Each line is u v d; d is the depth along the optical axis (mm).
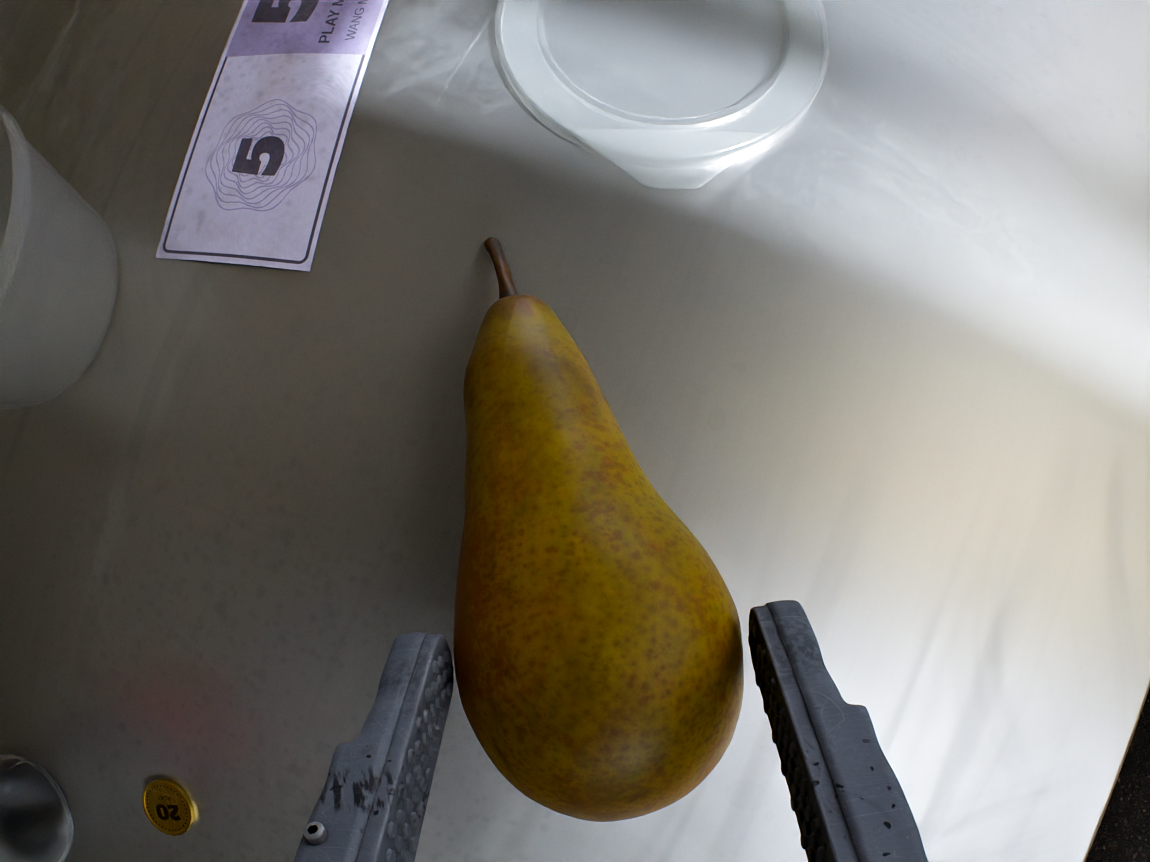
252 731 200
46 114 231
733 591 198
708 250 209
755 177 211
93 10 236
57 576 209
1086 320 200
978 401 199
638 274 209
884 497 198
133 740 202
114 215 223
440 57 221
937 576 194
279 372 212
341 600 203
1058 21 212
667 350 206
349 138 220
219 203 219
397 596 202
